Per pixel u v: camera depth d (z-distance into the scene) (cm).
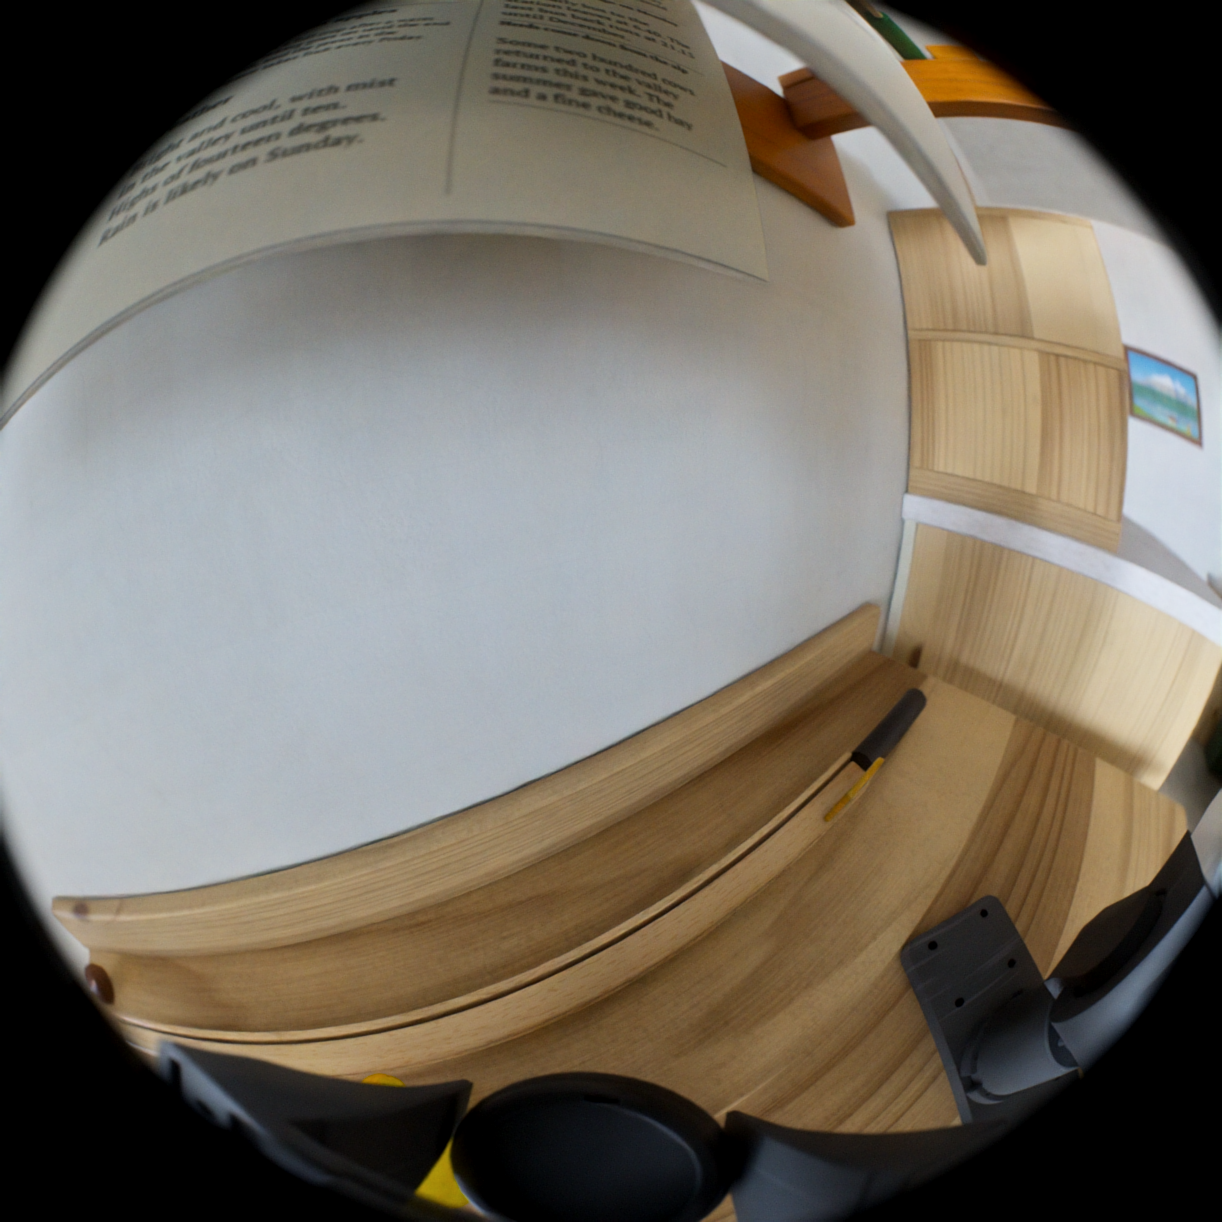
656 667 23.7
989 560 31.1
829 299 22.5
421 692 16.3
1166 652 12.7
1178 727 10.2
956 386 28.0
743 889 17.1
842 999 11.0
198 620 9.9
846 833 20.3
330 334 9.8
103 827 6.0
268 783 12.9
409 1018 10.0
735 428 21.3
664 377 17.9
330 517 12.2
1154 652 14.2
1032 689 28.5
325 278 8.7
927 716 28.2
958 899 13.6
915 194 26.8
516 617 17.8
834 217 18.9
